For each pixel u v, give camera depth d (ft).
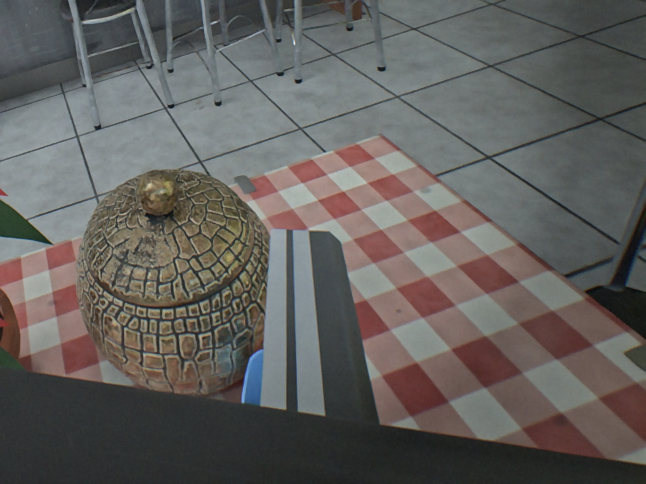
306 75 7.398
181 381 1.427
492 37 7.195
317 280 0.295
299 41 7.030
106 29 8.574
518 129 5.628
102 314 1.488
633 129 5.286
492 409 1.444
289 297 0.282
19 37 8.315
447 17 7.898
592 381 1.449
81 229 5.788
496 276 1.763
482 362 1.550
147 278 1.409
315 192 2.258
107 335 1.478
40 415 0.179
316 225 2.107
